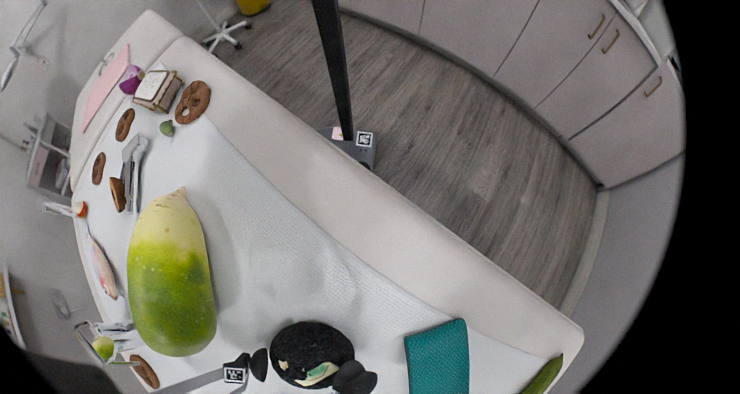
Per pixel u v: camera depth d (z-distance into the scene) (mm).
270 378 121
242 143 252
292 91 1179
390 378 104
